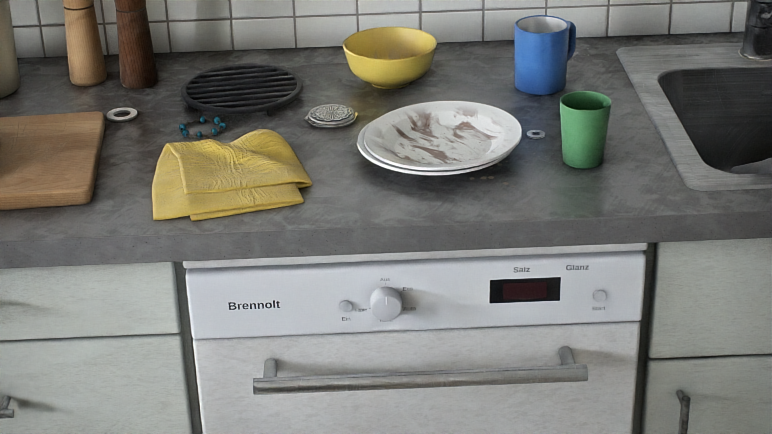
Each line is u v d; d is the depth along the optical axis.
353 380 1.709
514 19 2.171
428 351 1.762
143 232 1.643
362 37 2.068
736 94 2.079
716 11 2.178
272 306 1.716
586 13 2.171
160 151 1.846
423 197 1.707
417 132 1.856
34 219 1.679
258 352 1.752
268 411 1.796
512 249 1.698
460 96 1.988
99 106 1.989
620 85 2.012
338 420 1.807
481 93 1.998
